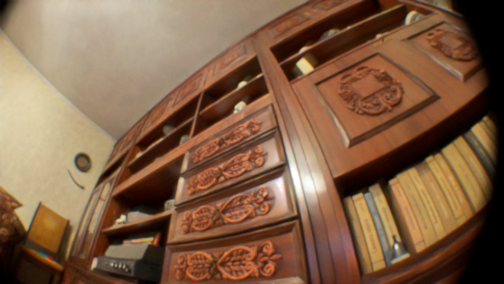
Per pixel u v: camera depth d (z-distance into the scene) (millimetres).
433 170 259
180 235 555
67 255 1348
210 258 427
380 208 315
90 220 1347
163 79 1974
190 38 1657
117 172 1534
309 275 284
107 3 1284
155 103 2201
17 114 1312
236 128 721
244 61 1173
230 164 615
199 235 503
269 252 354
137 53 1730
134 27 1521
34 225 1094
